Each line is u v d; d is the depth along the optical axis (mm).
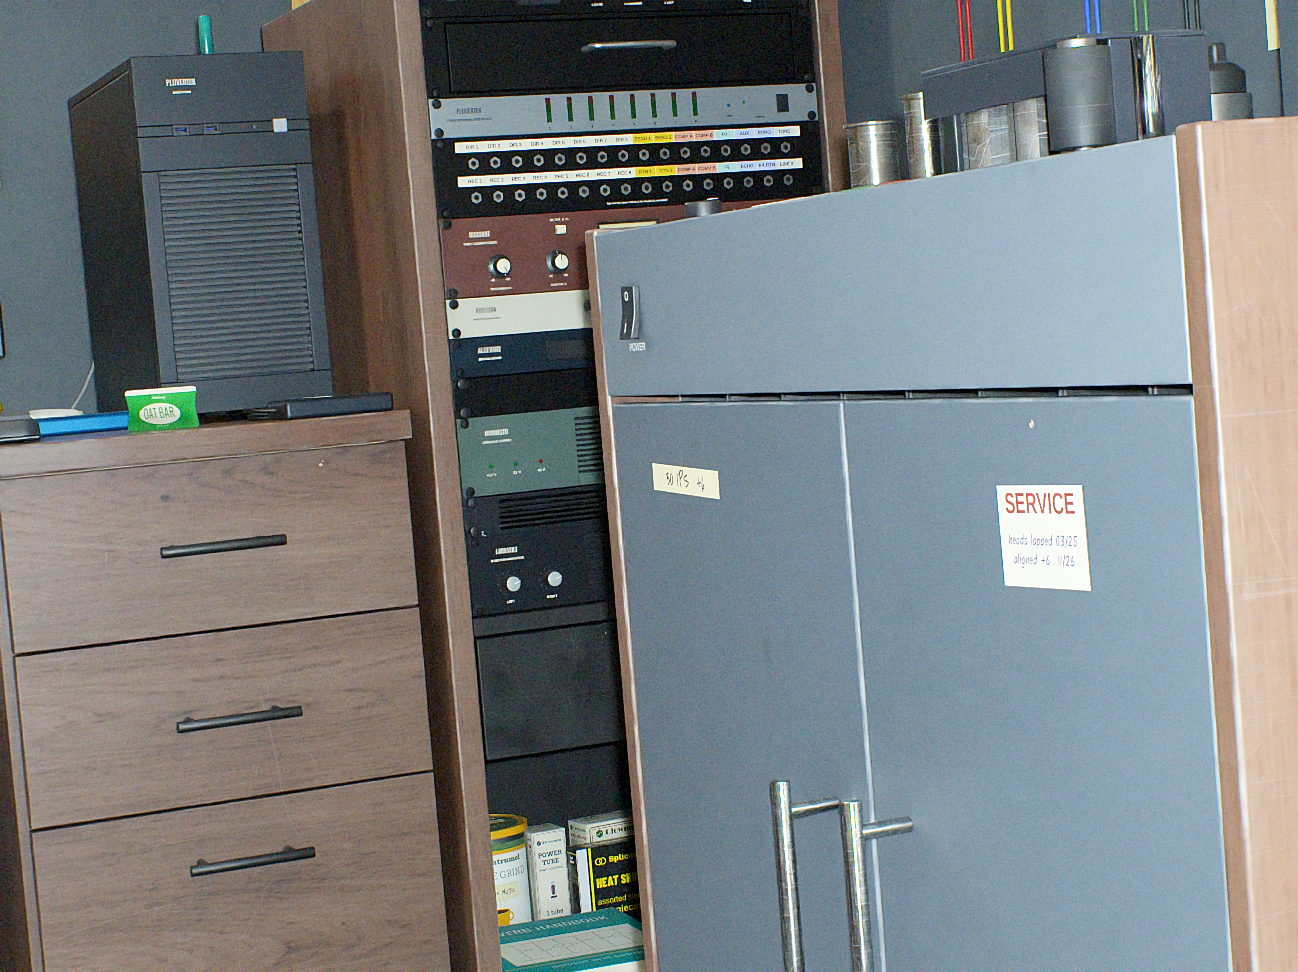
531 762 3476
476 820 2885
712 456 1752
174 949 2777
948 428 1457
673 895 1892
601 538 2958
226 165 2951
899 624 1533
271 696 2813
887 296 1503
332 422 2807
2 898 2875
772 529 1678
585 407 2934
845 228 1541
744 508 1714
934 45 2985
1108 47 1468
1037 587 1387
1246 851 1235
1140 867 1323
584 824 3435
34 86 3654
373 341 3011
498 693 2891
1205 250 1217
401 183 2860
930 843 1525
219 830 2793
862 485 1559
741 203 3007
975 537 1442
